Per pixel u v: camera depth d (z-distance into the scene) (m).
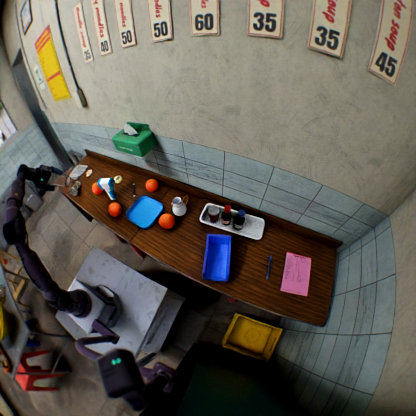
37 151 1.719
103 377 0.123
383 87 0.206
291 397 0.378
